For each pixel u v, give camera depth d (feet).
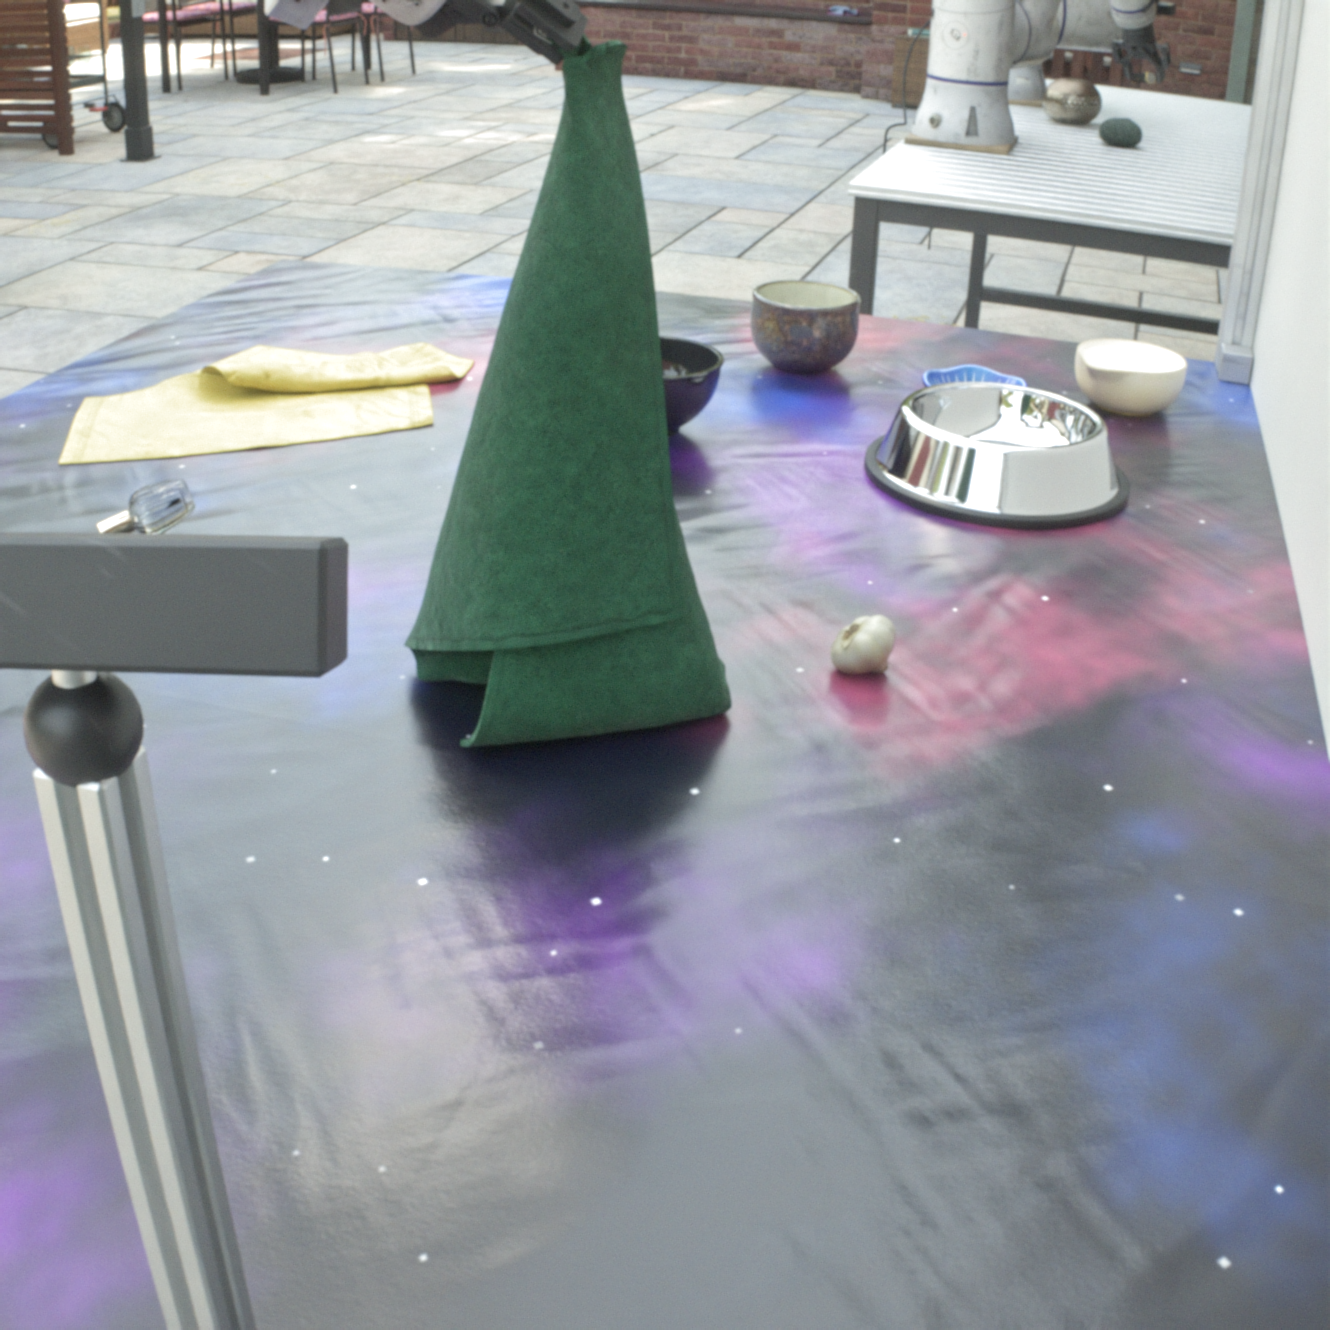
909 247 18.513
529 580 3.025
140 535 1.059
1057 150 9.417
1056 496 4.341
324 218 19.102
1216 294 17.342
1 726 3.194
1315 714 3.428
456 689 3.408
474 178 21.582
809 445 4.850
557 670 3.121
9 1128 2.172
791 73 31.644
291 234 18.287
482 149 23.764
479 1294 1.968
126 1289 1.929
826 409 5.167
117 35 41.271
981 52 8.950
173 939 1.216
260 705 3.316
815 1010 2.506
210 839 2.867
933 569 4.054
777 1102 2.315
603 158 2.776
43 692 1.073
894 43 30.696
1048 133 10.063
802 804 3.049
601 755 3.187
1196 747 3.284
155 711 3.276
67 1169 2.111
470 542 3.068
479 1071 2.352
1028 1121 2.284
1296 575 4.054
